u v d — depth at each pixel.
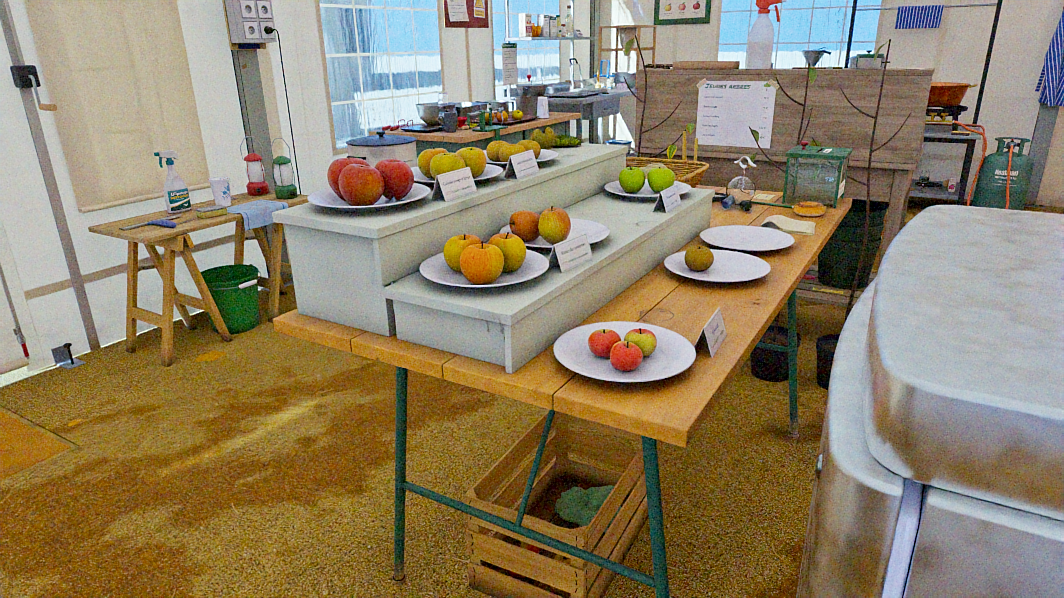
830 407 0.693
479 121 3.877
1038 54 4.877
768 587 1.627
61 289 2.845
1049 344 0.603
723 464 2.100
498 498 1.700
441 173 1.365
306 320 1.254
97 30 2.787
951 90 4.753
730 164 2.790
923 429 0.550
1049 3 4.760
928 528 0.558
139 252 3.102
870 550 0.591
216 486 2.046
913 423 0.555
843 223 2.783
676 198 1.614
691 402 0.943
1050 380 0.541
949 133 4.755
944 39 5.138
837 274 2.869
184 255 2.821
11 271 2.680
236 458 2.184
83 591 1.658
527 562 1.521
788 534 1.799
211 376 2.735
